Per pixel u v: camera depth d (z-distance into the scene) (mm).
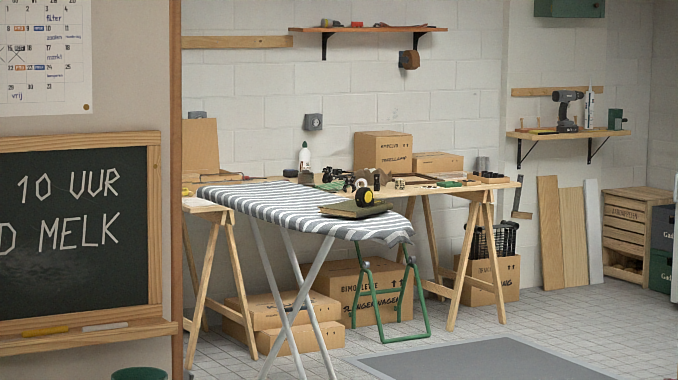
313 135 6588
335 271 6466
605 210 7609
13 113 1698
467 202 7138
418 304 6936
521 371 5700
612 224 7563
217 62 6262
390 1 6710
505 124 7126
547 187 7298
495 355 5951
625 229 7468
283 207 4578
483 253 7090
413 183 6252
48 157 1719
